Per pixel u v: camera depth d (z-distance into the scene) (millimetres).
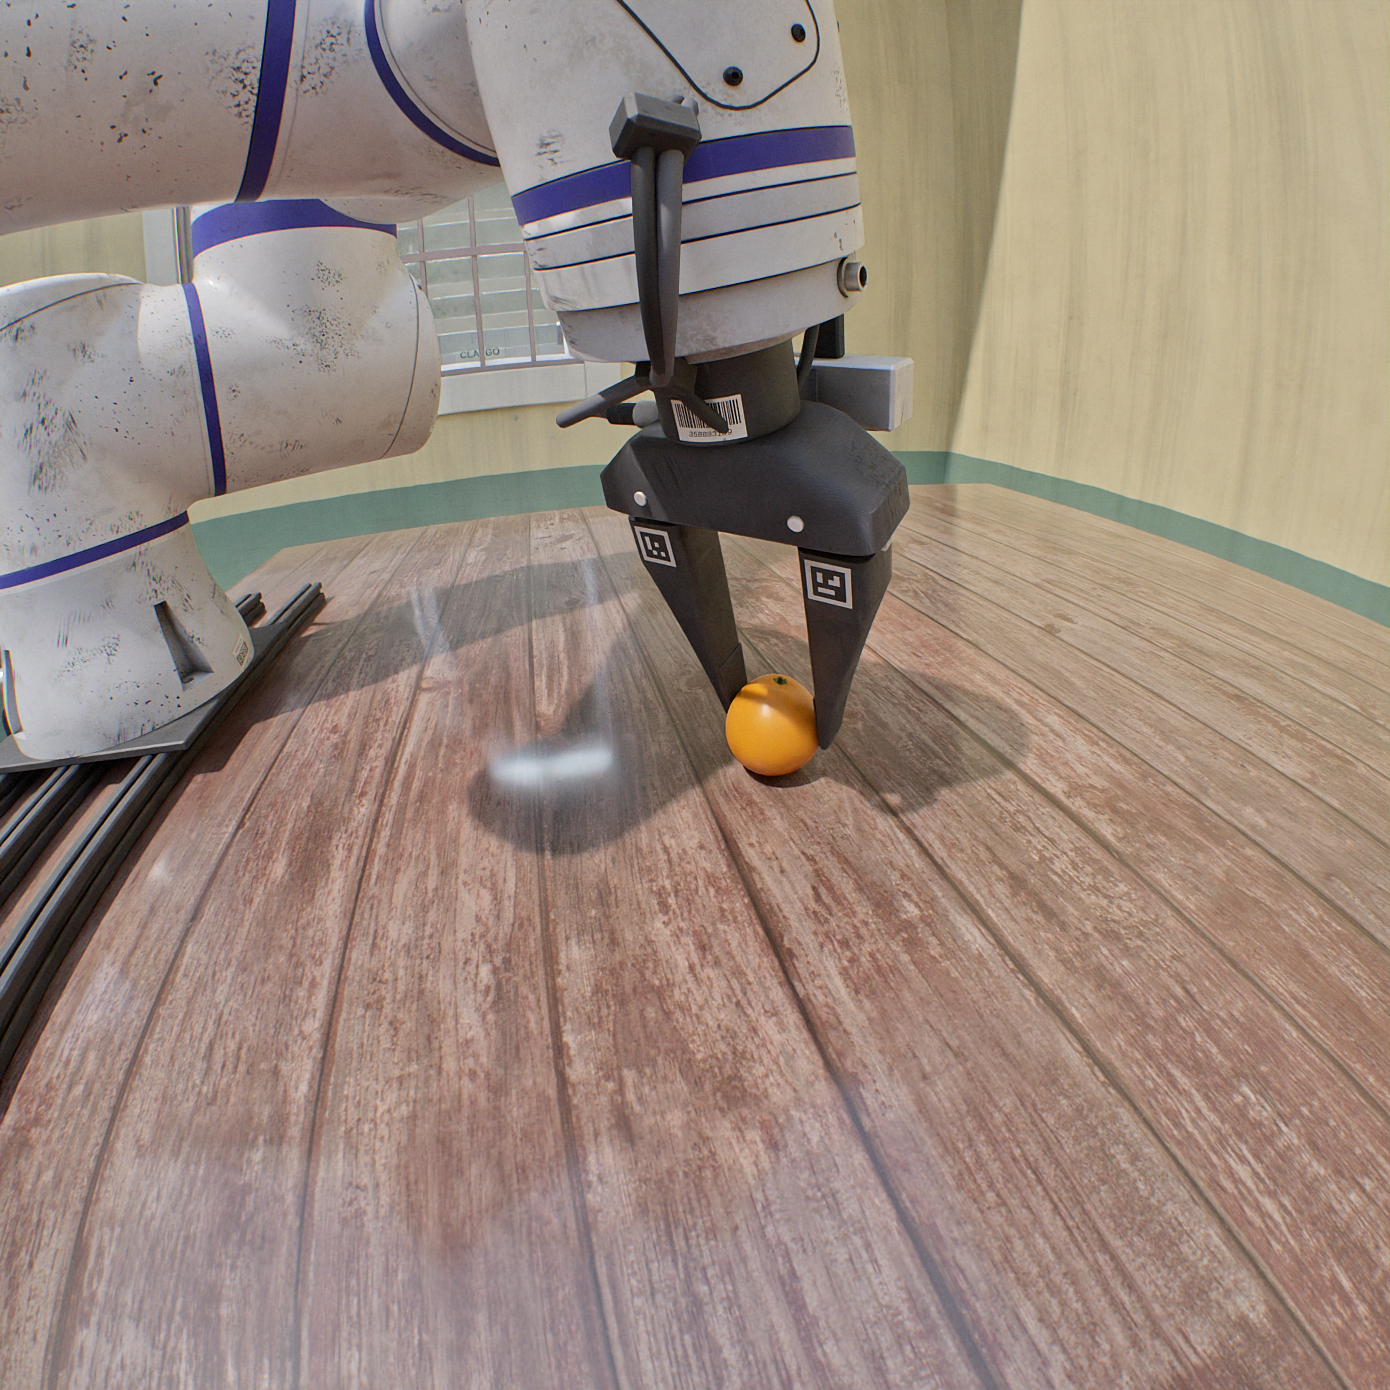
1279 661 397
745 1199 130
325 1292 96
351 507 1388
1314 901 188
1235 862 219
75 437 243
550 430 1440
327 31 110
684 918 226
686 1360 92
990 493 1038
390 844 263
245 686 405
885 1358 88
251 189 144
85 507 258
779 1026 181
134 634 295
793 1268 112
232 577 1367
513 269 3194
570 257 134
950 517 847
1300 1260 75
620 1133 149
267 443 345
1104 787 280
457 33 103
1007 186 1196
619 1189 133
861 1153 140
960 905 222
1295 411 705
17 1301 54
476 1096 157
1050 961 192
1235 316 764
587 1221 124
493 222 3043
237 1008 174
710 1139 147
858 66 1185
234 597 634
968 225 1375
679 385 162
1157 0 611
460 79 118
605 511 925
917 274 1470
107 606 281
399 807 288
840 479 180
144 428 274
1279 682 365
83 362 235
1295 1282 71
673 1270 113
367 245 338
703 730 350
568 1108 156
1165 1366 67
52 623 258
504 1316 99
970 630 469
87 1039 145
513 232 3098
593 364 1380
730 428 182
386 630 509
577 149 112
